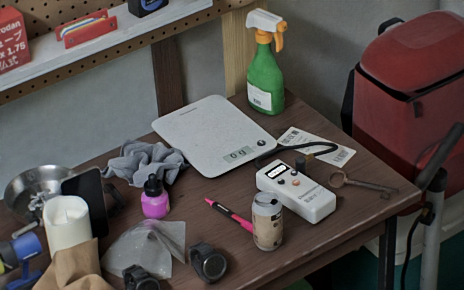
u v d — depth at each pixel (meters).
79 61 2.135
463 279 2.882
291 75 2.696
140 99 2.421
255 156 2.241
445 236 2.725
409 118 2.481
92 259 1.956
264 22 2.247
